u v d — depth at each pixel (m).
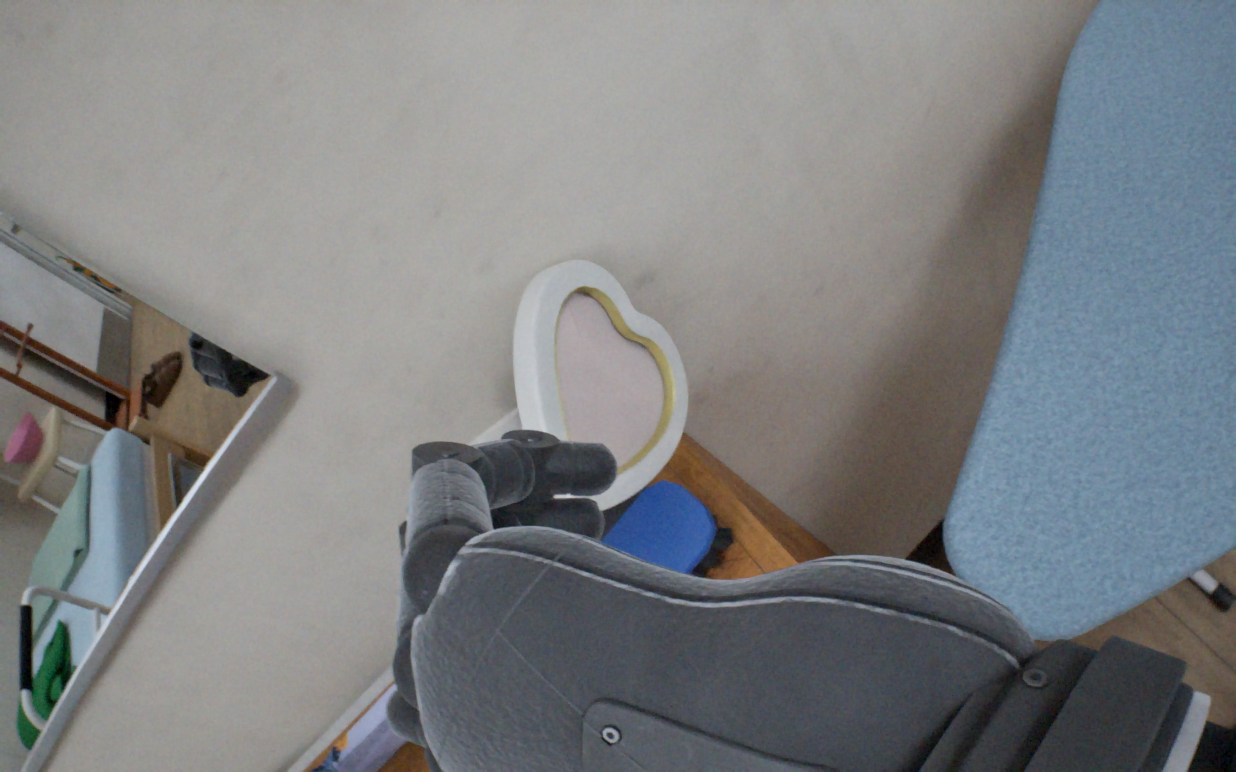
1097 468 0.315
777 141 0.453
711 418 0.582
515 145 0.360
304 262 0.332
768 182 0.470
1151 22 0.390
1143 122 0.369
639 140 0.398
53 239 0.252
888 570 0.095
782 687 0.087
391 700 0.178
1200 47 0.362
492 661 0.107
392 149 0.325
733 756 0.087
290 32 0.268
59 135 0.231
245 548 0.403
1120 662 0.071
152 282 0.291
